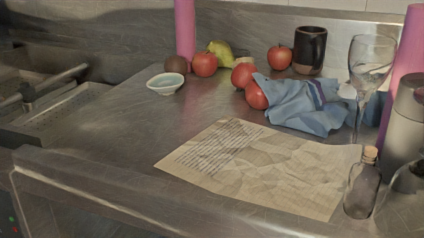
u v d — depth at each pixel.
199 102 0.808
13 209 0.626
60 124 0.726
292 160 0.612
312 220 0.448
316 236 0.428
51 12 1.189
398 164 0.522
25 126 0.952
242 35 1.063
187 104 0.799
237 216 0.458
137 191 0.505
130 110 0.772
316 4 0.979
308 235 0.430
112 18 1.113
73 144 0.654
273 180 0.563
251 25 1.040
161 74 0.878
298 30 0.917
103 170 0.536
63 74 1.087
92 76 1.239
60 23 1.195
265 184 0.555
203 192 0.493
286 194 0.536
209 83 0.904
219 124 0.720
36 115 1.001
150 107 0.785
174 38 1.064
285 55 0.944
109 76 1.211
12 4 1.236
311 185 0.554
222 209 0.466
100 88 1.161
